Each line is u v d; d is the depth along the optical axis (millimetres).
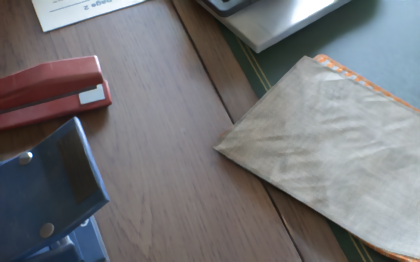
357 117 643
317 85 673
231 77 695
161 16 762
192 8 768
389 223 567
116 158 634
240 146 629
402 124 635
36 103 657
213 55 717
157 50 726
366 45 715
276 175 605
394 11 748
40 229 523
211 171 619
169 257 564
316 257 557
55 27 757
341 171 604
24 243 521
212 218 586
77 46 736
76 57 725
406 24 734
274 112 653
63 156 550
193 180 613
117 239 577
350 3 760
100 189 518
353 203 582
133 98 682
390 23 736
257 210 589
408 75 684
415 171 600
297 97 664
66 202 529
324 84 673
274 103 660
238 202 596
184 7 770
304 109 654
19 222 534
